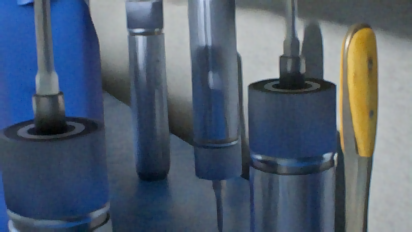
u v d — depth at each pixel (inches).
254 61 30.41
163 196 27.49
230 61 22.30
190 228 24.41
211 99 22.37
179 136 39.39
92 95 16.52
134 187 28.57
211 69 22.18
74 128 9.94
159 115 28.54
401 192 22.25
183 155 32.41
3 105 15.57
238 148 23.06
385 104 22.54
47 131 9.72
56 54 15.88
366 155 17.31
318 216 11.92
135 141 28.92
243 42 31.12
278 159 11.68
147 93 28.23
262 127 11.73
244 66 31.31
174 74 38.98
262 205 12.04
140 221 25.16
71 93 16.20
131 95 28.61
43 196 9.40
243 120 32.03
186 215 25.56
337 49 24.66
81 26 16.19
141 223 24.98
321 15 25.30
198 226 24.56
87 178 9.58
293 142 11.55
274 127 11.59
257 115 11.78
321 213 11.94
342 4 24.02
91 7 52.68
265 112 11.62
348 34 16.68
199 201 26.84
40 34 9.55
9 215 9.81
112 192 28.09
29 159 9.31
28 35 15.61
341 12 24.14
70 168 9.40
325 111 11.59
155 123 28.53
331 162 12.08
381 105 22.74
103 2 49.69
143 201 27.04
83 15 16.27
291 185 11.72
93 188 9.68
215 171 22.83
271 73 29.19
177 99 39.01
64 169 9.37
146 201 27.03
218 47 22.05
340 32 24.36
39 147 9.26
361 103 16.91
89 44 16.27
